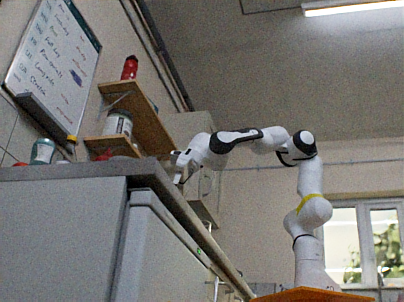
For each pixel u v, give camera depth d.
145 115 2.116
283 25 2.614
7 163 1.308
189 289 1.136
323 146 3.720
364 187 3.416
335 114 3.382
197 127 2.684
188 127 2.704
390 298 2.910
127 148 1.813
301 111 3.389
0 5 1.321
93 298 0.802
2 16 1.329
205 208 2.515
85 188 0.947
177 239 1.071
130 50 2.343
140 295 0.825
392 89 3.042
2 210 0.982
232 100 3.343
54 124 1.483
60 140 1.581
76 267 0.848
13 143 1.343
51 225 0.920
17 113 1.372
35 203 0.965
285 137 1.818
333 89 3.111
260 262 3.338
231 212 3.638
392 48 2.683
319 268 1.533
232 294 1.739
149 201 0.912
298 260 1.572
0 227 0.957
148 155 2.474
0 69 1.312
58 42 1.630
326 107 3.312
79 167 0.982
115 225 0.875
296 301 1.477
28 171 1.021
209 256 1.413
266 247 3.390
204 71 3.067
